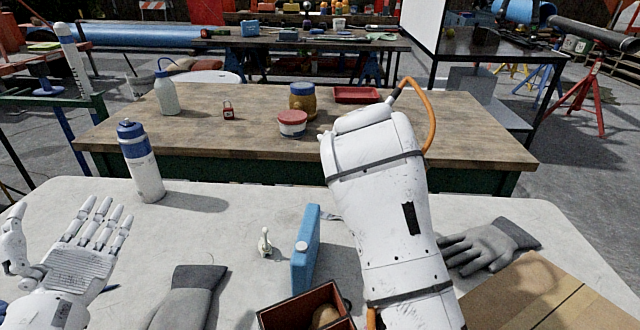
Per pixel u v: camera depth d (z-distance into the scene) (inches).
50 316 12.30
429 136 14.31
